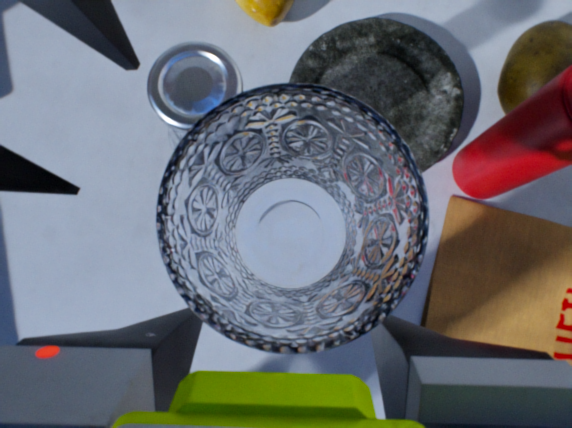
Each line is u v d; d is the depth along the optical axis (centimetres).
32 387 9.9
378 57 42.0
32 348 11.4
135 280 39.0
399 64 42.0
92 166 40.4
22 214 39.6
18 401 9.4
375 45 41.9
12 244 39.2
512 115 31.3
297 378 8.3
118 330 13.3
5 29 42.1
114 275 39.0
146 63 42.0
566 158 28.5
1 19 42.3
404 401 11.7
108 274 39.0
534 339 38.1
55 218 39.6
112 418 9.1
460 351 11.9
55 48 42.0
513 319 38.3
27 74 41.5
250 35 42.7
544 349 37.6
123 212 39.9
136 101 41.4
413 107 41.3
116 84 41.6
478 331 38.6
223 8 43.1
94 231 39.5
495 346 12.4
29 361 10.8
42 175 12.5
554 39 36.2
